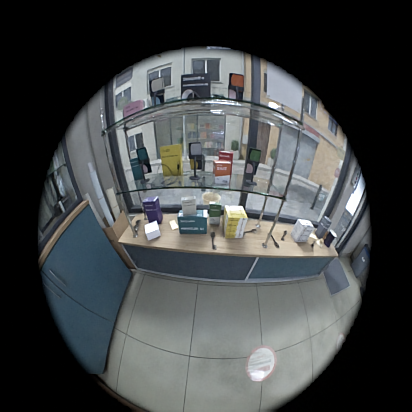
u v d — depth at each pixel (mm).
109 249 684
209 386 444
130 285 975
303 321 673
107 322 556
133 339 637
